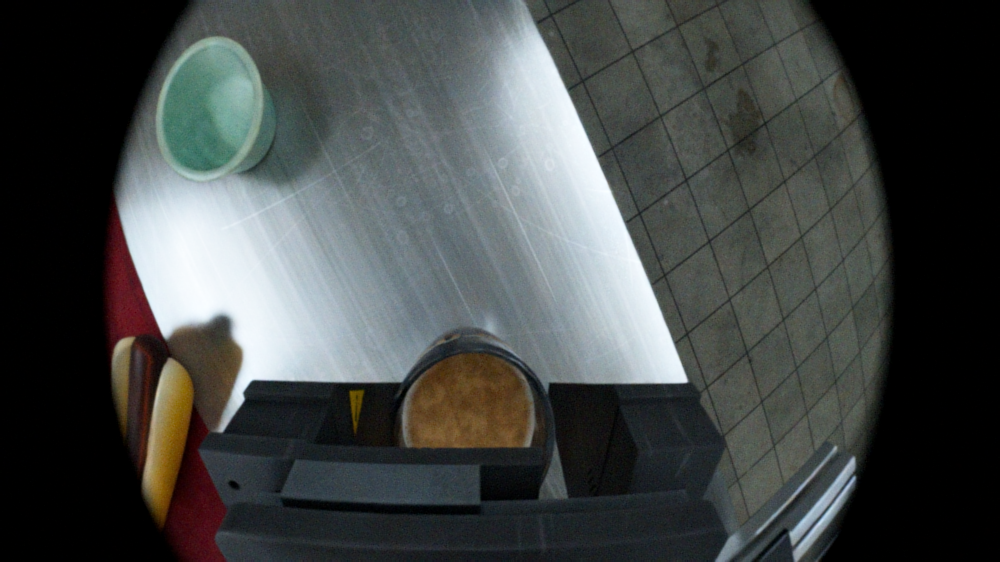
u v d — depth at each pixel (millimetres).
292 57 212
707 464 85
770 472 1284
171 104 178
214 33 202
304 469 68
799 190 1187
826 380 1286
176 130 184
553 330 251
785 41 1131
